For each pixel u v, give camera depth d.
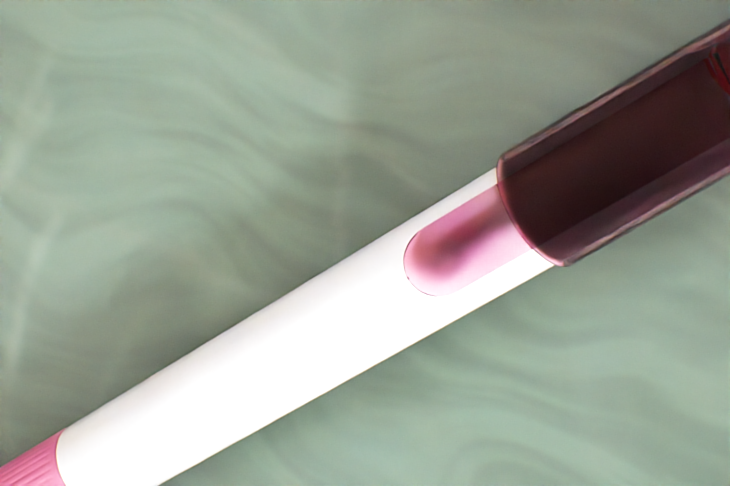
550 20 0.160
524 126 0.163
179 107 0.182
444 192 0.168
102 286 0.191
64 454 0.185
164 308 0.188
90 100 0.187
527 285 0.166
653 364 0.161
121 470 0.181
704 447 0.160
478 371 0.170
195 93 0.180
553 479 0.169
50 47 0.189
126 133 0.186
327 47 0.172
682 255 0.158
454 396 0.172
